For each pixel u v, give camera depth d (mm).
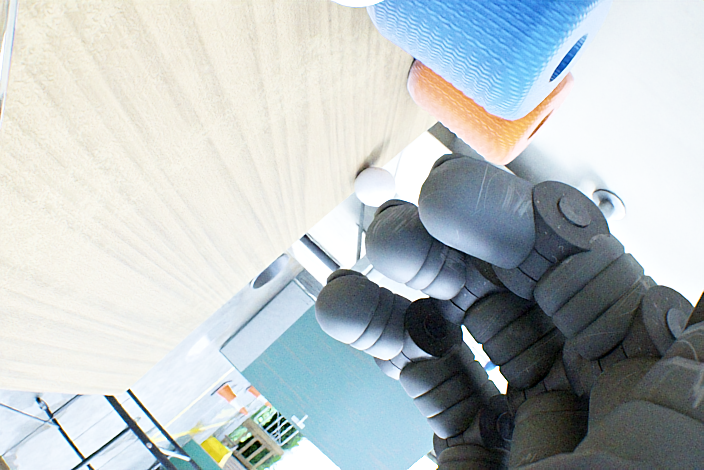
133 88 187
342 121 377
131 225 264
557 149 622
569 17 191
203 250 365
